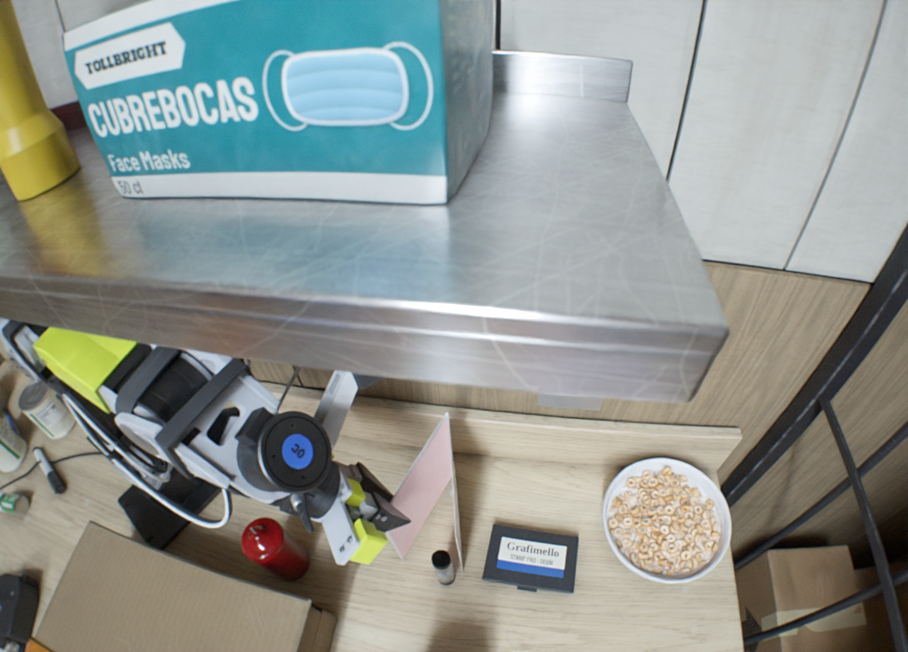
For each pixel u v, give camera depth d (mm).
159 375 275
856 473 357
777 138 291
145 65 135
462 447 605
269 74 137
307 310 133
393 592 471
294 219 162
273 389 580
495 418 556
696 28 250
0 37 144
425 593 472
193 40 128
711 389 500
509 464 604
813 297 387
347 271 137
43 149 197
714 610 444
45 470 516
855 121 266
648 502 505
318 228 156
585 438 555
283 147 157
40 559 425
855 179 297
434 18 119
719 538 470
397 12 118
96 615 318
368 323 134
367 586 474
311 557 496
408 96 137
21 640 323
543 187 180
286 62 133
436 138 147
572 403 473
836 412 508
